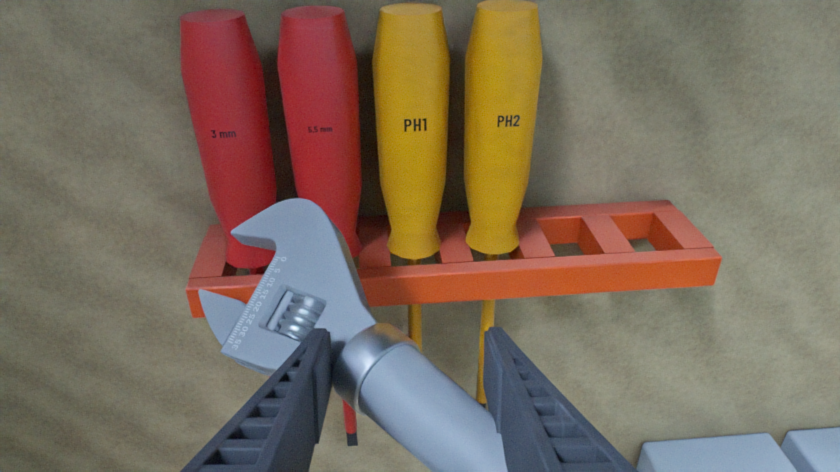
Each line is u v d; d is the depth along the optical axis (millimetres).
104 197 280
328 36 213
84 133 264
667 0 255
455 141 279
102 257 295
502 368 149
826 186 308
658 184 300
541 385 137
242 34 215
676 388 374
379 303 258
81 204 280
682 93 276
